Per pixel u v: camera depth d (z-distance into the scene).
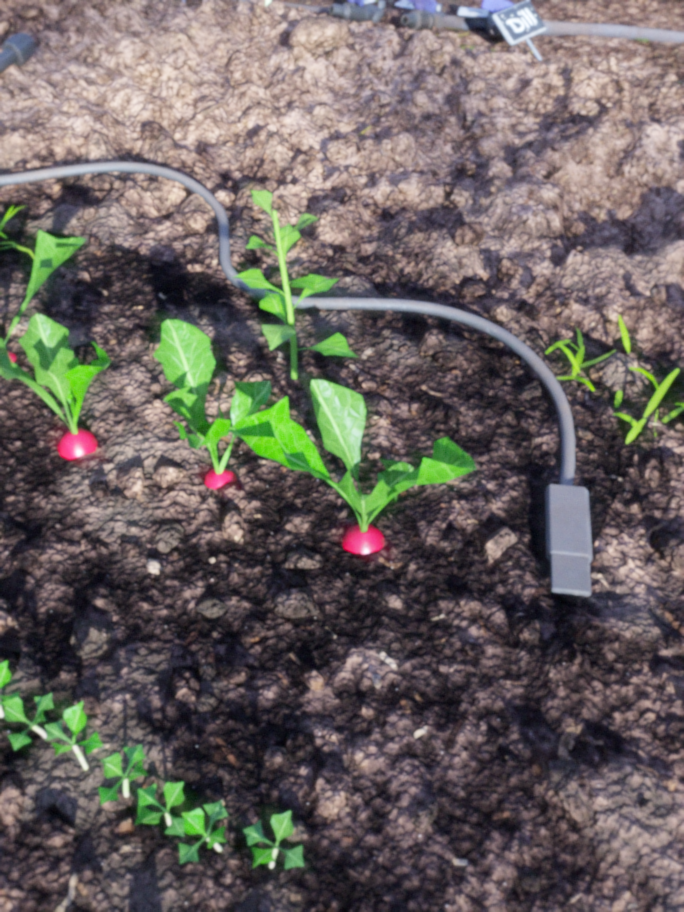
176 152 0.862
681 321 0.692
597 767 0.415
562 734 0.435
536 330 0.689
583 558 0.502
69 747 0.400
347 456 0.488
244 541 0.527
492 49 1.220
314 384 0.483
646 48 1.303
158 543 0.522
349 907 0.382
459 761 0.430
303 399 0.613
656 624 0.480
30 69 1.016
